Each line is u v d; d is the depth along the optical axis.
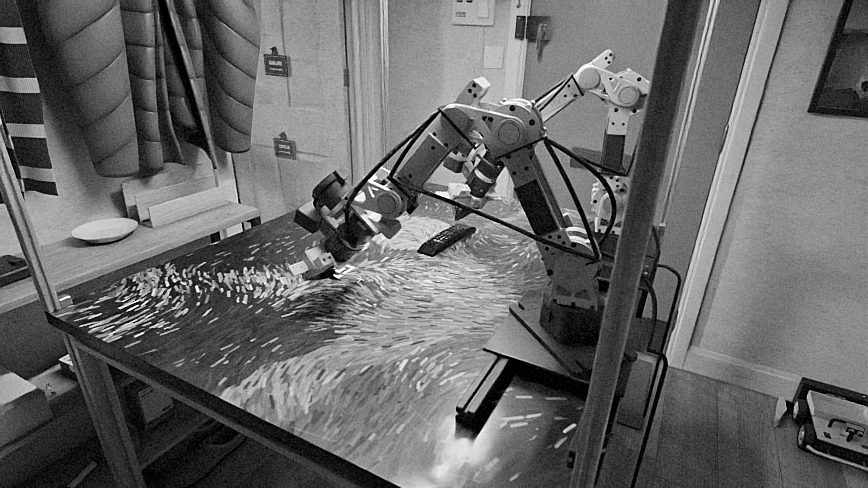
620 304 0.377
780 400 1.880
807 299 1.793
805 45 1.538
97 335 0.832
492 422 0.687
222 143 1.443
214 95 1.380
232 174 1.598
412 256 1.174
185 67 1.189
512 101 0.709
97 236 1.192
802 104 1.595
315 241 1.230
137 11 1.092
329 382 0.749
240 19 1.259
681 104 1.755
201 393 0.729
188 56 1.205
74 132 1.174
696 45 1.671
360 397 0.722
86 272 1.041
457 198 1.118
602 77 0.947
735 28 1.605
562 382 0.773
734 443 1.720
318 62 2.177
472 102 0.699
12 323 1.145
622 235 0.352
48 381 1.172
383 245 1.226
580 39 1.830
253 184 2.630
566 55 1.873
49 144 1.133
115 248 1.153
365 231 0.837
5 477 1.202
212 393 0.716
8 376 1.075
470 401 0.689
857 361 1.791
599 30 1.790
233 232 1.647
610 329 0.384
